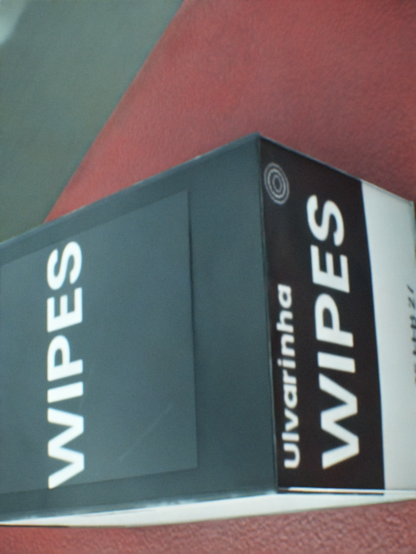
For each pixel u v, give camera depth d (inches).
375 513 9.24
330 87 10.35
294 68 10.75
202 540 10.66
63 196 13.90
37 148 45.18
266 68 11.07
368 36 10.10
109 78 44.59
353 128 10.05
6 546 13.07
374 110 9.89
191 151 11.73
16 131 43.88
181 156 11.84
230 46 11.57
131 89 13.20
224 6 11.81
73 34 41.93
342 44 10.33
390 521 9.11
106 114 45.95
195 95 11.86
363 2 10.22
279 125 10.78
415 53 9.65
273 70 10.98
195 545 10.72
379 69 9.93
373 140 9.85
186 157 11.78
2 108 42.62
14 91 42.34
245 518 10.29
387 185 9.66
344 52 10.29
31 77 42.31
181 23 12.56
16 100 42.72
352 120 10.07
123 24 42.94
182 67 12.17
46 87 43.10
